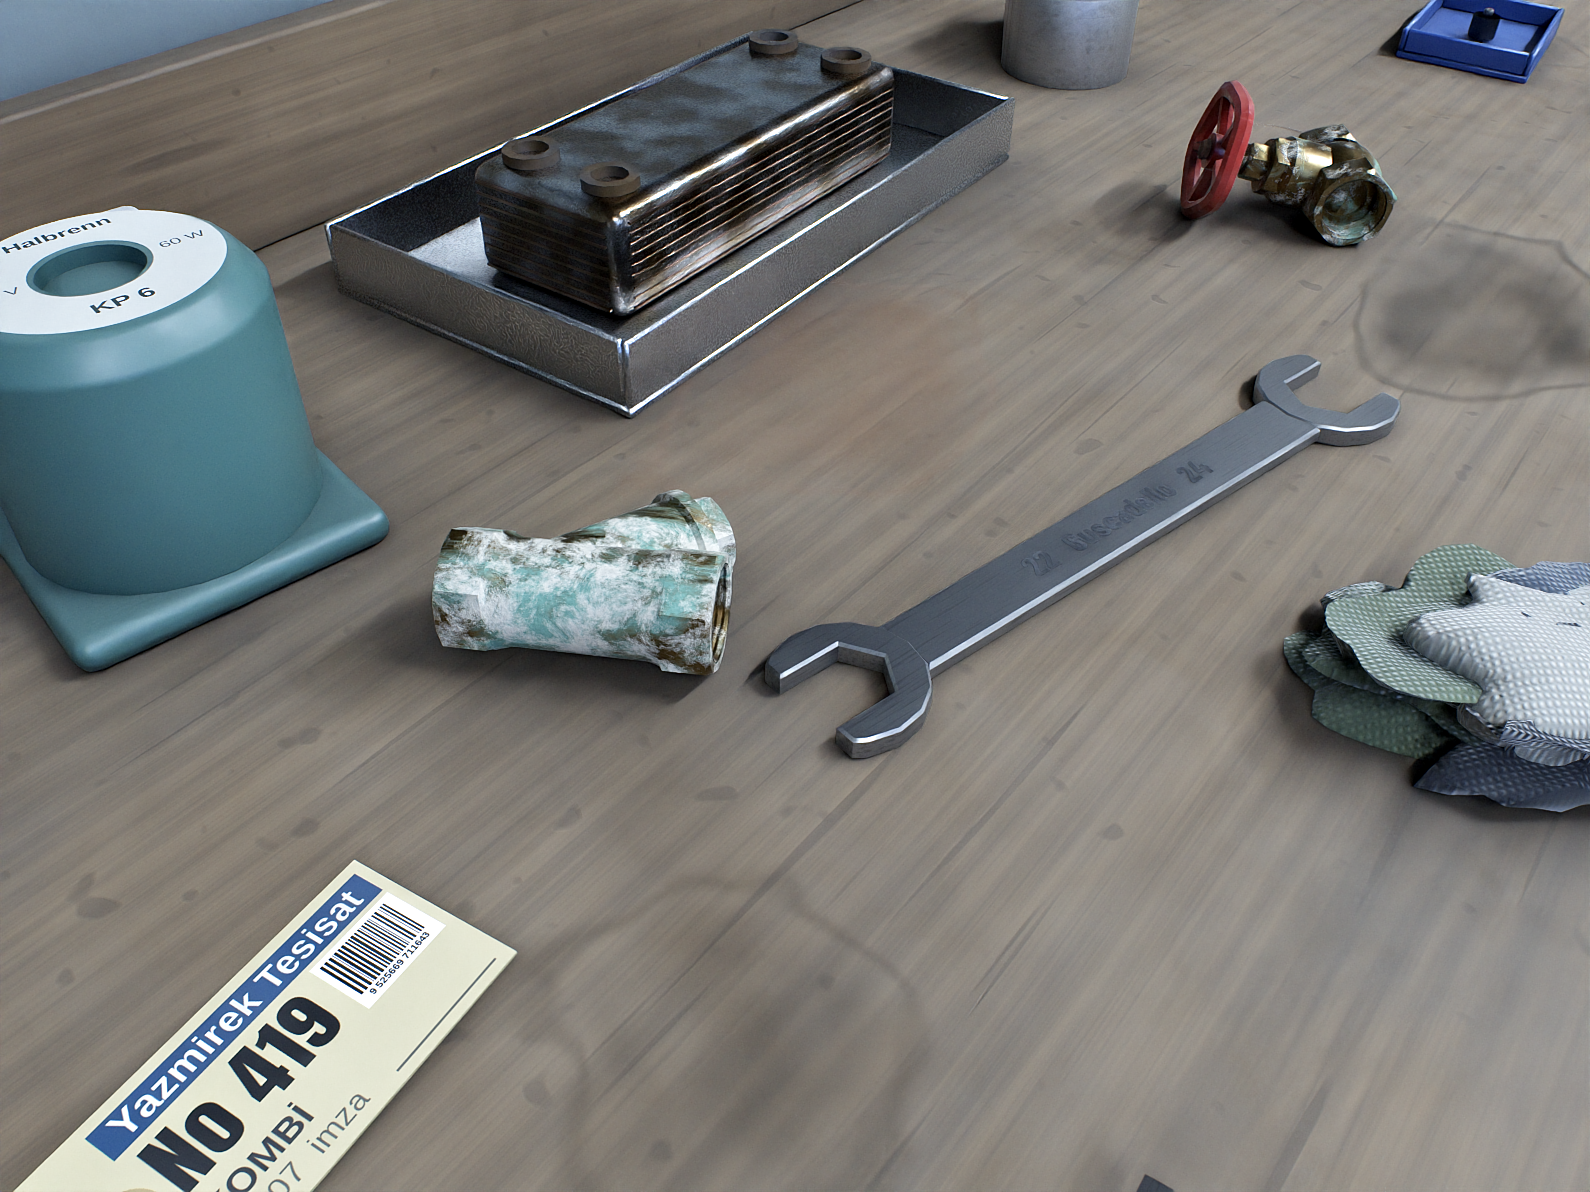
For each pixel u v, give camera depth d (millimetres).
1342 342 495
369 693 349
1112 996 284
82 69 471
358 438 438
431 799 322
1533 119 670
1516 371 481
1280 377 461
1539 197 597
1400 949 293
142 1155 251
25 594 377
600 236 466
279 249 539
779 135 522
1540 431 452
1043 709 348
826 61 565
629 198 468
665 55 677
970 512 412
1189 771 333
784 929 295
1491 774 321
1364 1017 280
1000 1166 255
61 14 457
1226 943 294
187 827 314
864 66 565
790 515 410
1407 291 526
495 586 339
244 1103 260
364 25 532
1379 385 472
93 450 329
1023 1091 267
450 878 305
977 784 328
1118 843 315
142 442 331
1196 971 289
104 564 352
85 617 352
